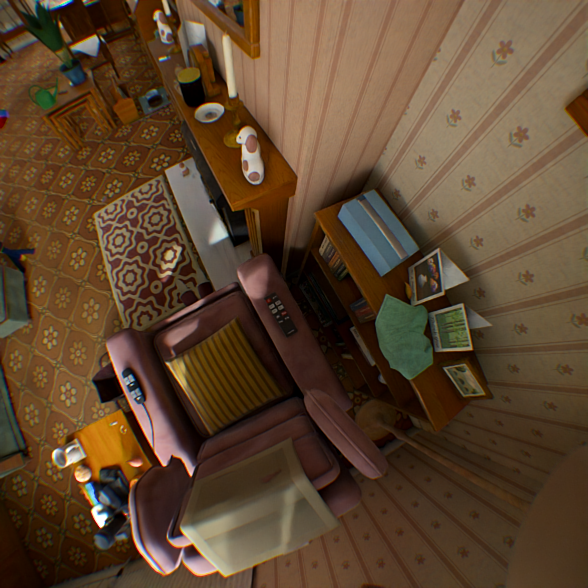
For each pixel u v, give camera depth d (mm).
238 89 691
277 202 805
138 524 409
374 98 454
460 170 500
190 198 1679
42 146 1758
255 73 531
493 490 502
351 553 751
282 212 889
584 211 282
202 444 933
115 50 2178
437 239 698
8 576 779
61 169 1712
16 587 775
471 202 519
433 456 829
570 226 317
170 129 1876
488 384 718
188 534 404
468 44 303
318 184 730
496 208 460
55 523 1084
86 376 1387
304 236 1101
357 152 651
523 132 318
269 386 976
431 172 587
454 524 642
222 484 546
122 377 857
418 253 764
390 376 934
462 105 396
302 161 594
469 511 656
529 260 433
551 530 238
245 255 1620
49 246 1550
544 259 396
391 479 1123
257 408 1040
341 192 861
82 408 1332
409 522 772
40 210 1608
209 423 913
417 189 670
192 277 1601
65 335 1426
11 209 1581
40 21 904
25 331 1385
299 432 715
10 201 1597
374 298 717
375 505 985
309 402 617
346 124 510
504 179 406
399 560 617
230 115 709
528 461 606
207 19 567
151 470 570
